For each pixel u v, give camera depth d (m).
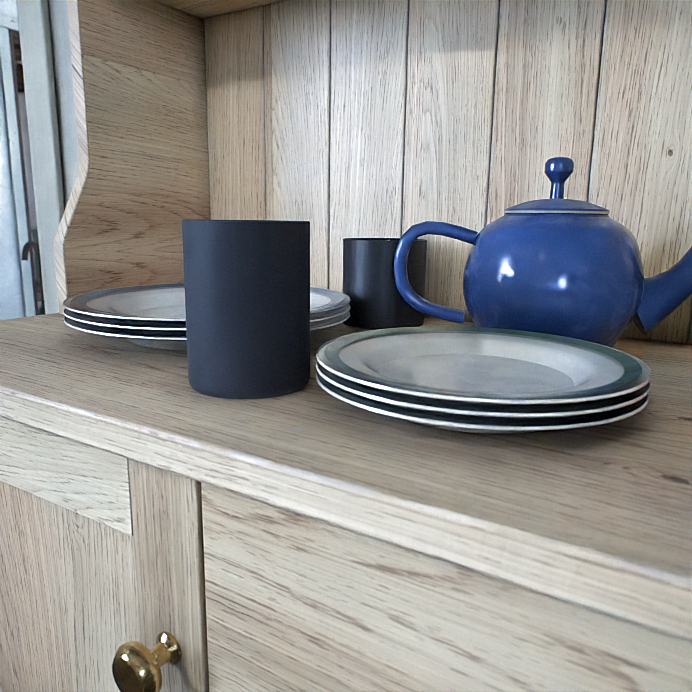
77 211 0.666
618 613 0.202
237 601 0.321
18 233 3.539
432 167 0.652
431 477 0.261
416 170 0.662
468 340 0.427
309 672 0.301
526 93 0.588
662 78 0.527
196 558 0.333
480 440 0.306
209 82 0.794
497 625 0.241
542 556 0.213
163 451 0.313
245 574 0.314
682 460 0.284
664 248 0.549
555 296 0.431
